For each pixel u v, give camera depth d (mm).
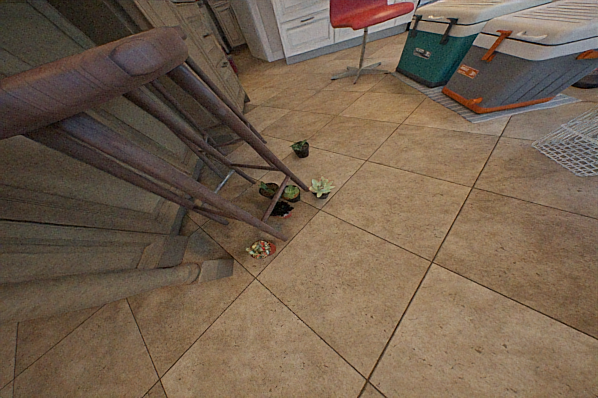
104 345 533
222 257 634
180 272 407
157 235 595
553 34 510
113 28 543
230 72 1211
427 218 558
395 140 821
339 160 820
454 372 352
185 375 444
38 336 599
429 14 873
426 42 941
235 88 1222
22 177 353
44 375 517
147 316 560
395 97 1061
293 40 1770
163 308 564
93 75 119
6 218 321
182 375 446
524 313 382
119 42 124
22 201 345
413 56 1058
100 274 273
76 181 431
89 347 539
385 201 630
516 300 397
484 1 747
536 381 324
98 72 120
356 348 406
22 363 554
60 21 493
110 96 134
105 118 537
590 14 514
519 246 459
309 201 707
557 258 427
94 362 510
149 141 678
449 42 823
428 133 801
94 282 257
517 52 598
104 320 583
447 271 460
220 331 488
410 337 397
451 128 789
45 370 525
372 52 1662
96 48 117
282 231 647
